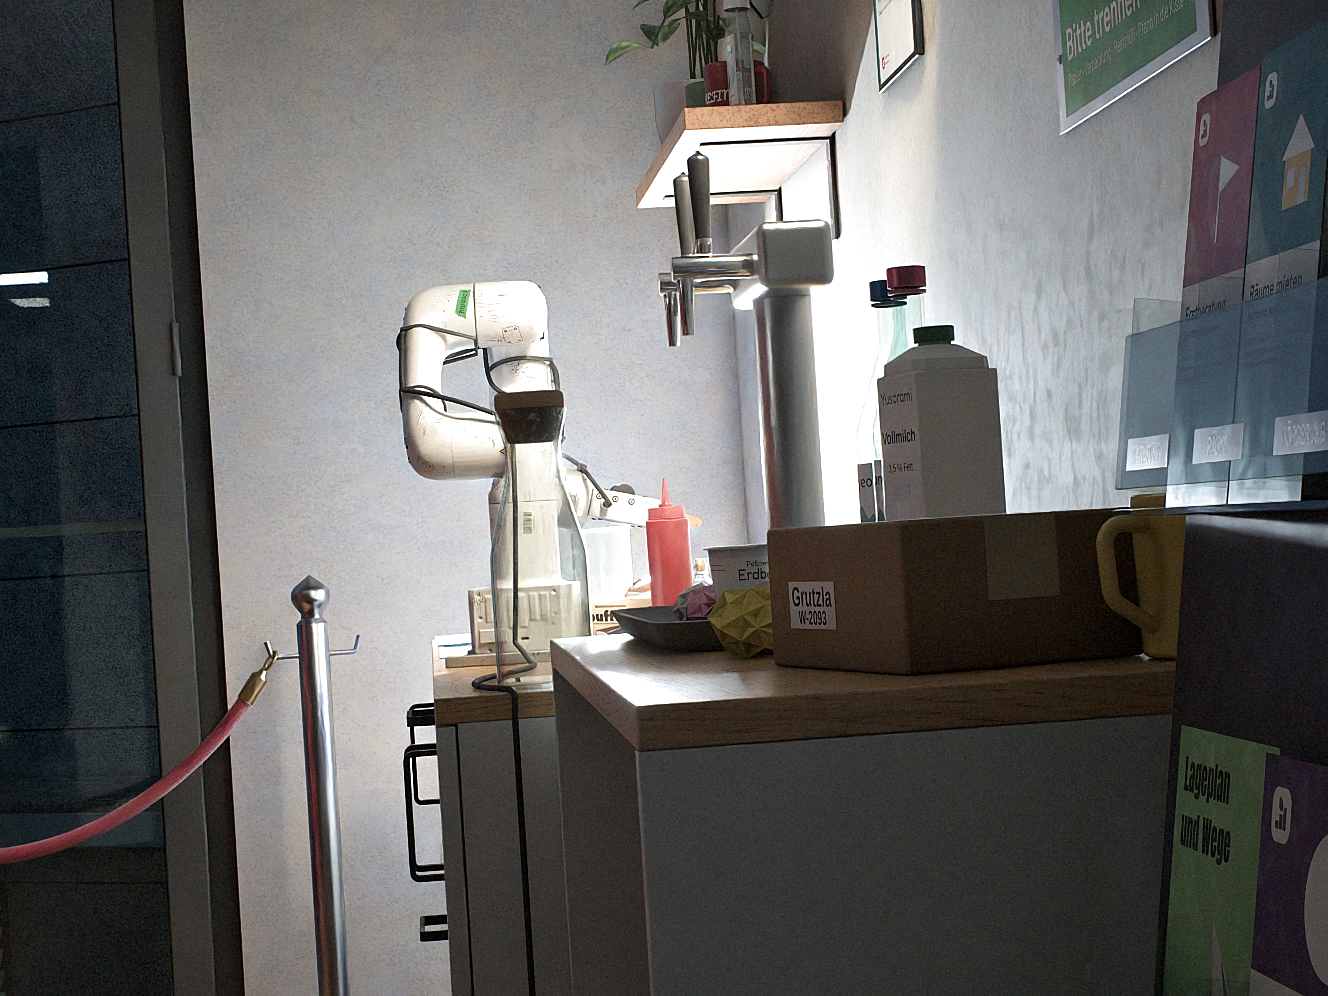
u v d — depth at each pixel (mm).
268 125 4255
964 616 1476
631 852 2302
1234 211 1222
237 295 4245
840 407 3283
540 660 2882
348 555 4255
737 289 2759
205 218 4242
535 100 4299
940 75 2553
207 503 4269
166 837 4229
